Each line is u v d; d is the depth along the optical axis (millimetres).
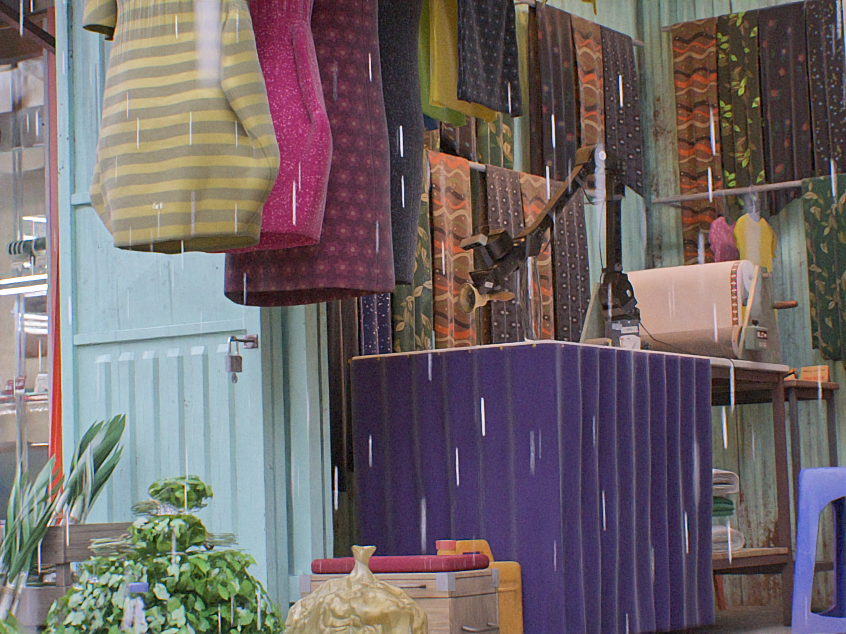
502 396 5018
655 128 7707
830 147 7188
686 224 7471
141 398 4911
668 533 5435
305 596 4587
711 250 7431
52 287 6366
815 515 4178
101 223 5007
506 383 5007
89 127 5054
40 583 4449
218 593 3848
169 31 4060
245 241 4160
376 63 4468
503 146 6635
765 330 6024
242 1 4089
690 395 5554
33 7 6505
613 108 7263
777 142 7278
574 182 5731
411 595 4433
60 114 5080
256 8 4242
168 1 4067
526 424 4960
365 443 5221
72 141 5070
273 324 4776
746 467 7410
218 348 4796
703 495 5607
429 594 4408
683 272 6232
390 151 4540
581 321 6745
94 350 4996
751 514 7387
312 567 4607
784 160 7280
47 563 4431
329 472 4826
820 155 7188
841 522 4447
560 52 6975
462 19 4680
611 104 7263
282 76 4218
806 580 4165
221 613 3862
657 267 7656
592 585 5037
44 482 4420
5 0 6539
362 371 5231
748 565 5880
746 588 7369
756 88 7349
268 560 4673
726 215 7245
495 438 5014
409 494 5152
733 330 6012
